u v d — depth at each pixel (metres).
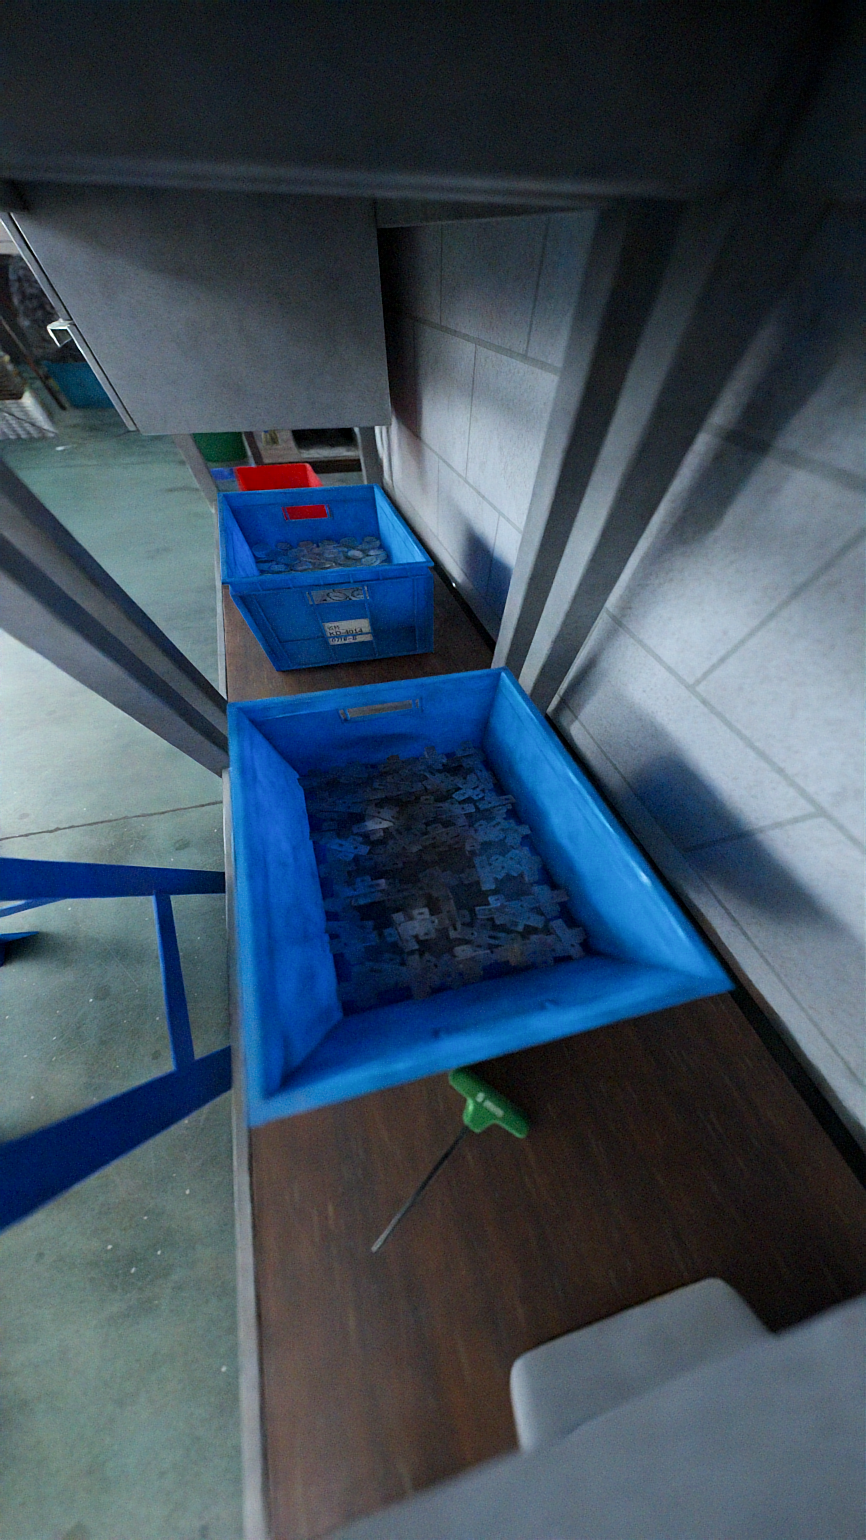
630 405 0.270
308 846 0.478
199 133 0.144
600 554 0.359
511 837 0.472
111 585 0.395
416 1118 0.356
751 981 0.446
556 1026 0.230
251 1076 0.214
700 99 0.159
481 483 0.684
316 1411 0.266
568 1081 0.374
